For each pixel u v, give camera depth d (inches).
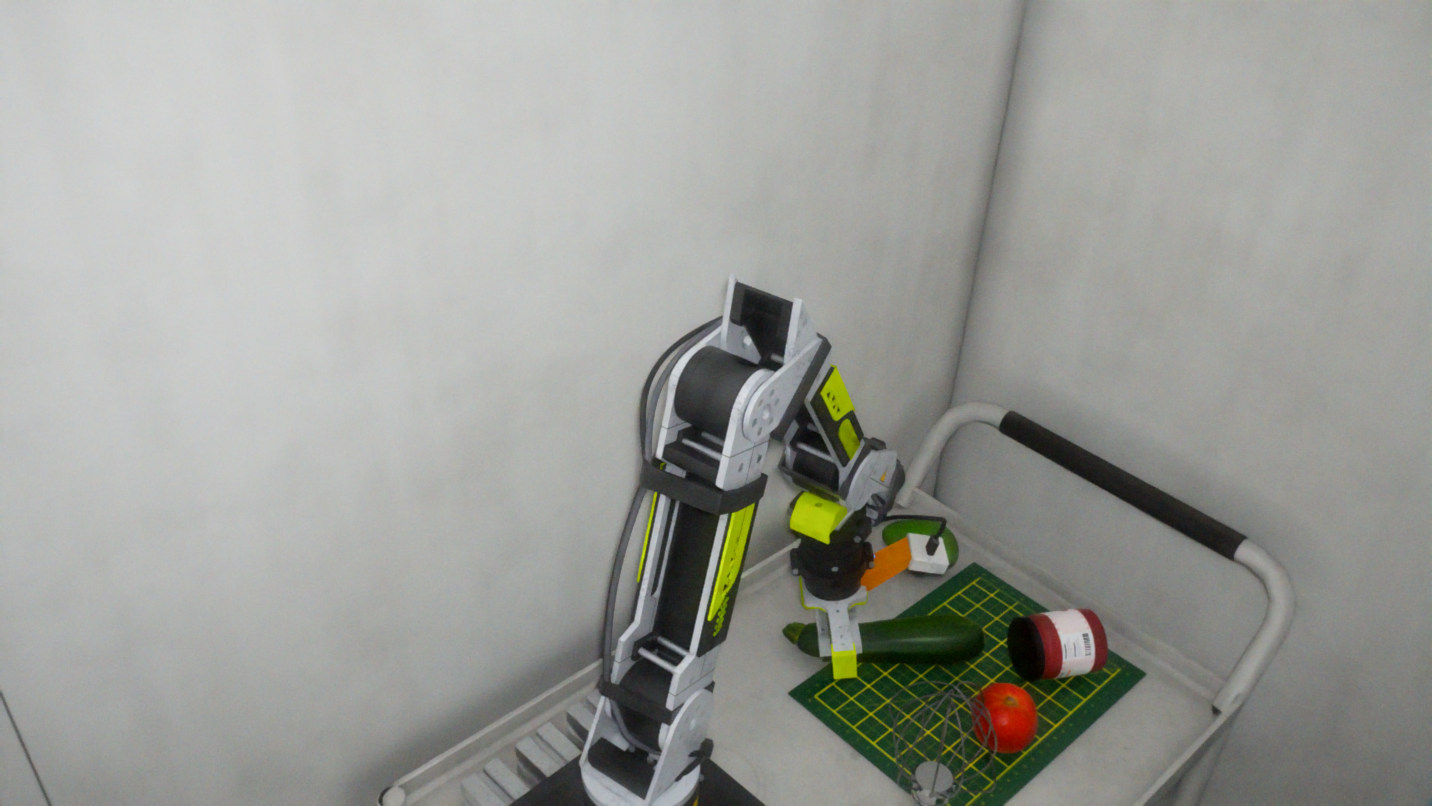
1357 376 42.79
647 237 38.58
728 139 39.10
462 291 34.37
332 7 27.90
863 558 43.47
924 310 52.61
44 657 30.44
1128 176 46.73
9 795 31.59
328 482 34.17
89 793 33.35
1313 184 41.50
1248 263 44.33
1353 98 39.51
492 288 35.09
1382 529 44.17
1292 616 45.46
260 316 30.27
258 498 32.75
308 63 28.11
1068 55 46.78
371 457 34.84
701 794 38.99
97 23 24.62
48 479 28.36
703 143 38.39
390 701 40.20
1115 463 52.25
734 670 46.80
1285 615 45.32
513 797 39.63
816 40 39.85
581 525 42.95
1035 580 51.58
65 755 32.23
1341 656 47.36
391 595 37.96
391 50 29.42
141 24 25.21
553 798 38.62
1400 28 37.71
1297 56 40.36
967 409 54.57
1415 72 37.85
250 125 27.83
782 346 34.87
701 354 31.94
